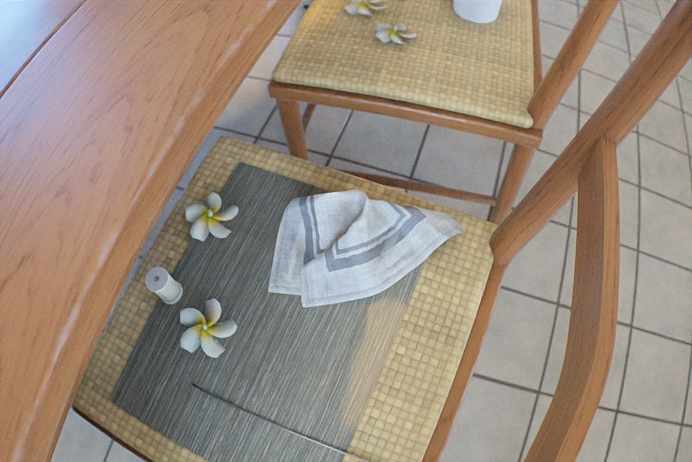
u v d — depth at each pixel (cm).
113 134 22.9
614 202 27.2
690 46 19.9
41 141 23.2
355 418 43.8
